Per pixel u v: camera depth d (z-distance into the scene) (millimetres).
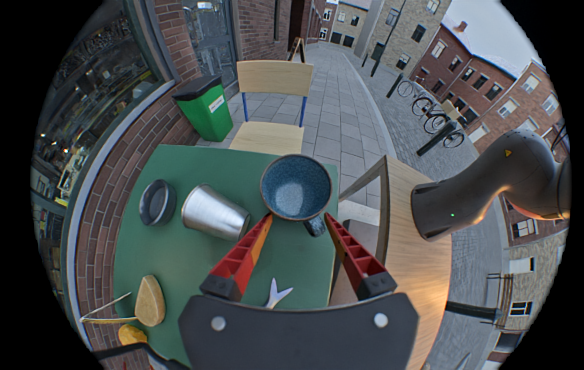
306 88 490
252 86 481
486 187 95
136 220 141
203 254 159
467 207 145
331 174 260
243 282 61
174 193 184
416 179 378
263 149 595
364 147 1374
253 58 1420
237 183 225
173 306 95
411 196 336
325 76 2428
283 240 194
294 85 480
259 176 237
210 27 671
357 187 621
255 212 207
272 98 1610
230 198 211
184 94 556
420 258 246
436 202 238
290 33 3189
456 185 185
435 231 244
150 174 196
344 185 1108
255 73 424
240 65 380
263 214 208
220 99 856
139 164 485
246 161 248
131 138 366
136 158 448
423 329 126
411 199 329
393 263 239
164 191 182
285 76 442
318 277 173
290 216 202
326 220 151
